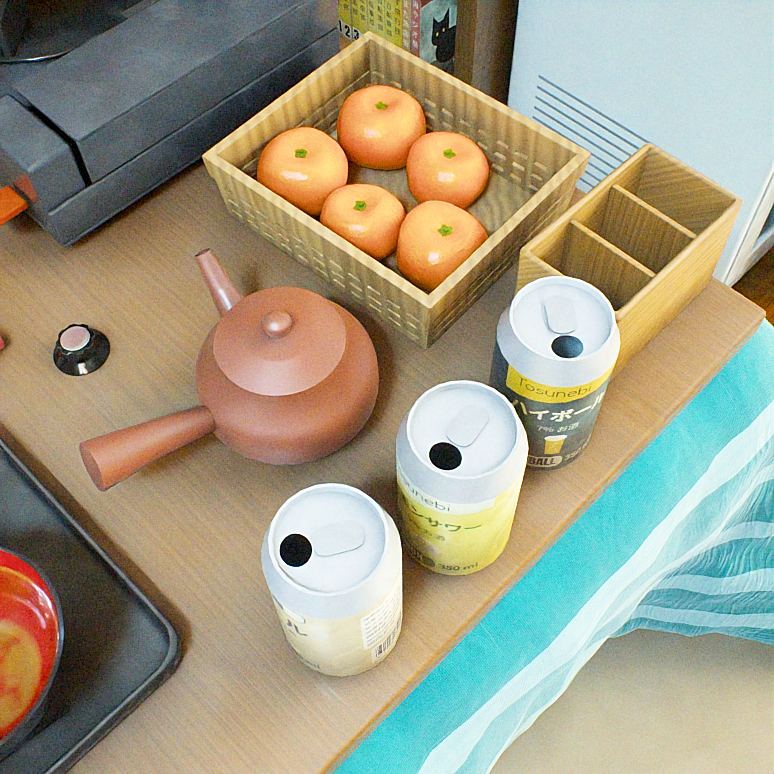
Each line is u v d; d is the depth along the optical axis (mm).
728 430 660
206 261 585
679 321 642
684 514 660
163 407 613
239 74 687
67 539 561
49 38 705
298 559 515
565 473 583
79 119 626
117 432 521
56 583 547
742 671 945
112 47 664
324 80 697
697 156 1037
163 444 528
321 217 648
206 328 646
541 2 1062
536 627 582
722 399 654
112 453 510
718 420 654
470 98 680
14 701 496
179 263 677
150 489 582
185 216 700
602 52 1043
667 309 611
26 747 498
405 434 467
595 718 924
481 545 506
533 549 557
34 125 628
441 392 477
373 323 646
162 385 622
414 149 674
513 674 580
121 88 641
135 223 698
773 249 1239
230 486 582
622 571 618
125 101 634
